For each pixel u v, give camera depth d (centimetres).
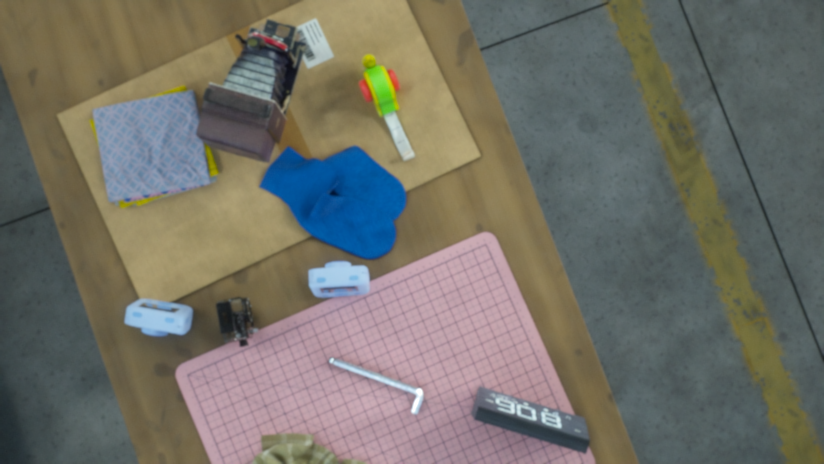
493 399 171.8
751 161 259.1
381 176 179.5
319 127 180.7
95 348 255.9
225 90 166.0
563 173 259.0
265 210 179.6
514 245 179.4
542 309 178.6
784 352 255.4
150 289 178.6
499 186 180.3
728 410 254.4
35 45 182.4
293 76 181.1
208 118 166.4
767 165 259.0
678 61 261.1
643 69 260.9
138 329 178.5
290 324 178.2
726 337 255.7
